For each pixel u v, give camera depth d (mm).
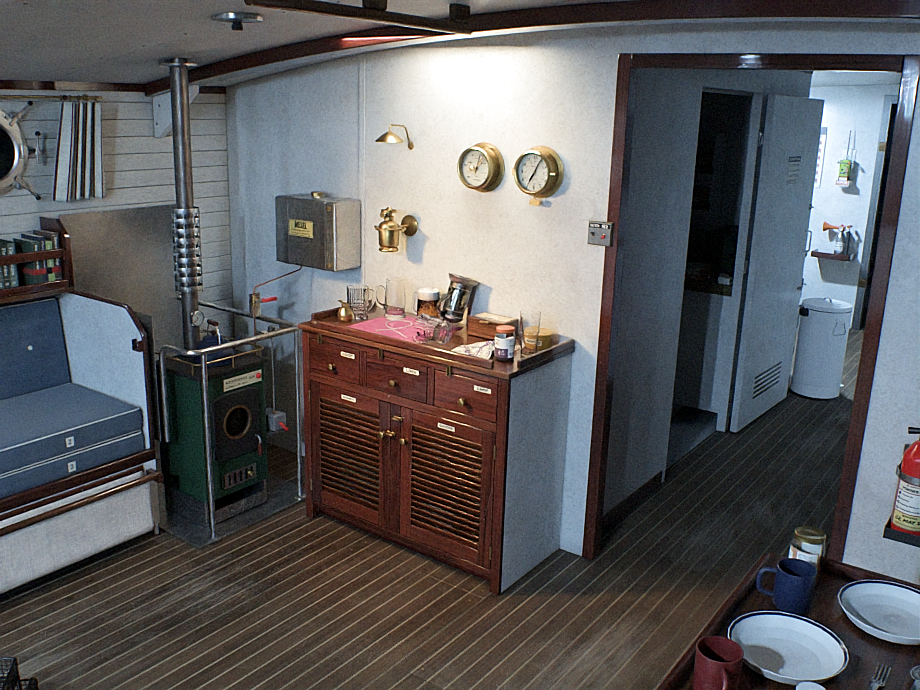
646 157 3344
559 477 3385
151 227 3940
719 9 2265
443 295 3599
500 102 3250
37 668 2644
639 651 2841
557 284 3263
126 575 3194
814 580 1742
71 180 3514
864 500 2741
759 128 4395
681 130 3577
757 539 3617
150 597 3059
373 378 3306
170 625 2899
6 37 2596
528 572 3315
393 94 3544
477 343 3223
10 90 3314
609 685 2667
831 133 7083
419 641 2864
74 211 3628
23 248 3389
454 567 3336
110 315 3373
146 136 3846
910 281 2535
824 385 5392
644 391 3755
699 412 5143
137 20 2526
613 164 3023
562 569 3344
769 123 4357
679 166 3626
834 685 1537
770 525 3744
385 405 3297
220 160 4198
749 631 1678
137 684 2594
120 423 3283
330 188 3859
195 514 3585
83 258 3691
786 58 2610
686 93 3552
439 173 3485
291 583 3186
